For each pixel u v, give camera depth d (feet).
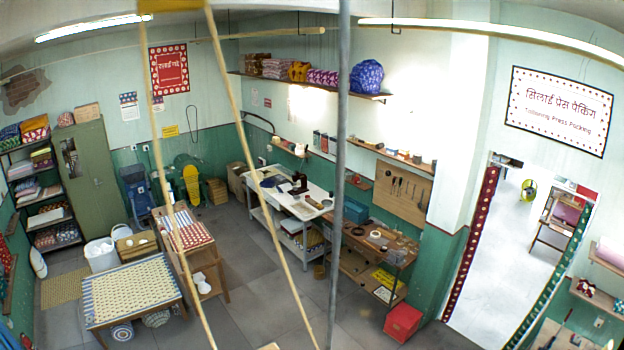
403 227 9.997
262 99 15.856
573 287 4.837
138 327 9.073
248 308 10.474
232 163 18.751
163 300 8.885
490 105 6.461
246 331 9.477
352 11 5.725
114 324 7.867
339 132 2.612
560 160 5.285
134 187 14.294
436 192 7.716
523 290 10.190
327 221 11.138
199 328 9.433
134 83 13.758
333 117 11.588
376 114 9.773
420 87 8.108
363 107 10.168
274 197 12.734
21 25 2.358
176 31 14.142
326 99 11.644
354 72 8.775
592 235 4.722
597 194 11.794
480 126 6.378
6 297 5.859
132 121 14.351
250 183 14.697
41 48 9.658
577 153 4.877
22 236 10.072
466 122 6.500
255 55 13.329
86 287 8.852
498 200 17.384
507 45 5.681
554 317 5.676
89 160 12.125
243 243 14.174
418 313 8.909
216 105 17.103
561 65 4.711
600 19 3.170
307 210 11.742
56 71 10.873
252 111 17.184
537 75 5.268
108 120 13.497
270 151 16.558
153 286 9.431
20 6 2.204
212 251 10.018
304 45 11.840
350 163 11.466
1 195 8.501
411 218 9.546
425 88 7.981
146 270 10.154
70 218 12.152
